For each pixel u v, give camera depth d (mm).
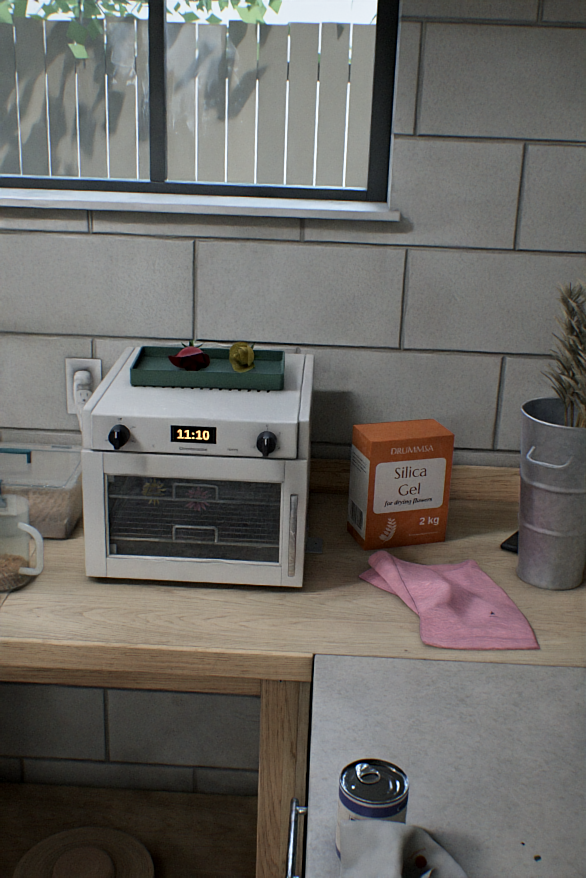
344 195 2061
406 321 2029
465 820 1238
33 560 1823
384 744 1370
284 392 1777
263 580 1734
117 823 2298
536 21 1836
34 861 2133
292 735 1661
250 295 2025
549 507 1726
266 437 1617
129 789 2405
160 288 2028
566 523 1730
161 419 1645
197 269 2012
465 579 1788
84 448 1682
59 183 2076
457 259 1984
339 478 2127
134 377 1775
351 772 1167
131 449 1664
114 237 1998
